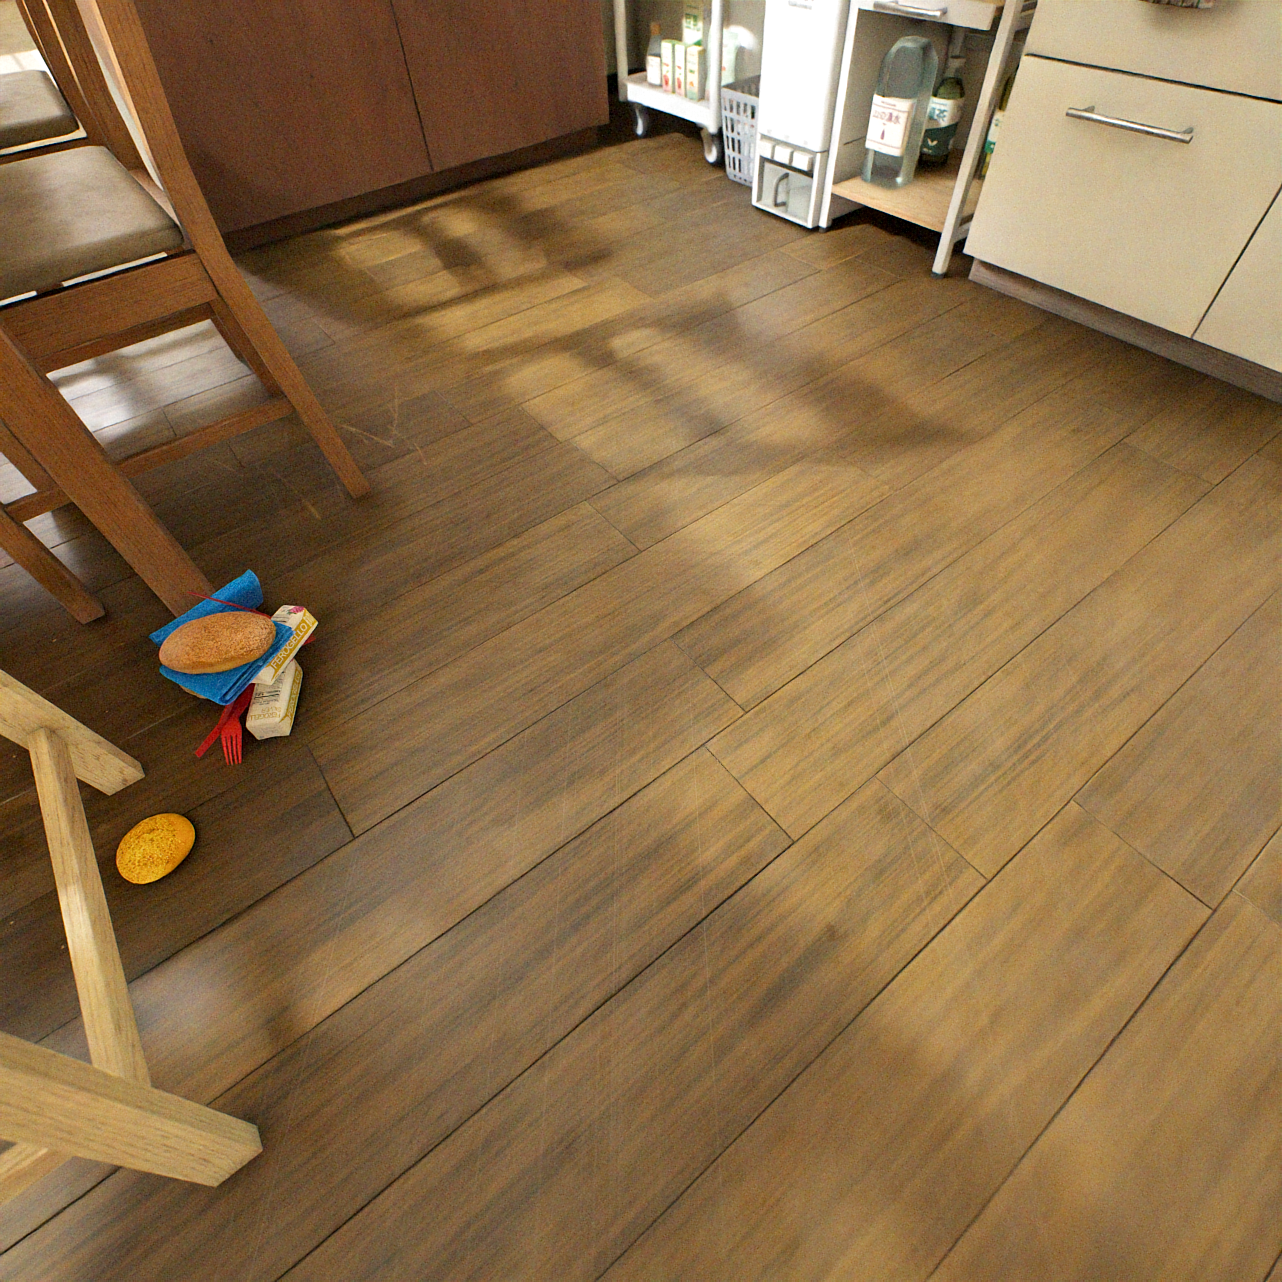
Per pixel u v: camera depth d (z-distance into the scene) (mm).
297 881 743
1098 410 1204
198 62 1497
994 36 1597
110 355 1479
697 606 962
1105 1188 556
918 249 1627
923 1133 583
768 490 1109
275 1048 644
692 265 1626
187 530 1111
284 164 1695
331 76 1648
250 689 877
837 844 742
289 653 861
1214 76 1016
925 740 816
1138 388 1240
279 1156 593
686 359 1368
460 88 1826
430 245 1763
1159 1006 634
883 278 1544
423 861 750
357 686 901
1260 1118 580
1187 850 722
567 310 1515
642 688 880
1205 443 1135
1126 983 647
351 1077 627
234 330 1227
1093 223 1231
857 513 1066
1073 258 1284
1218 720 815
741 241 1697
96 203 830
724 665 897
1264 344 1124
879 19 1457
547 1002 658
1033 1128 582
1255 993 637
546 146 2110
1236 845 723
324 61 1624
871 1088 605
